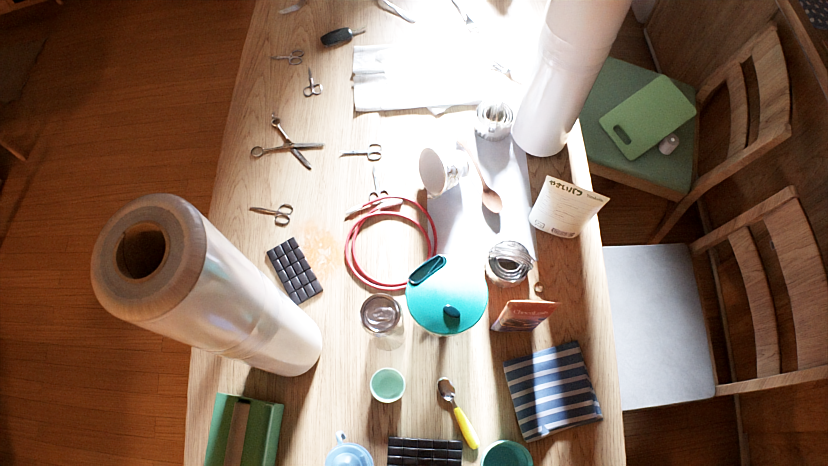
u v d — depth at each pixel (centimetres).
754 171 132.8
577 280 87.7
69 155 179.8
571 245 90.3
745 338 135.5
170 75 194.9
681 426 141.2
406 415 78.7
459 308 72.2
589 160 130.4
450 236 90.8
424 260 89.1
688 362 107.0
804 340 82.3
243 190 94.4
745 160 105.4
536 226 90.3
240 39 202.0
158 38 204.4
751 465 127.3
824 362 75.8
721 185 152.0
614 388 80.2
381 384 80.2
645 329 110.0
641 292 113.6
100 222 167.7
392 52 106.6
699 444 138.7
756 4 119.0
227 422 72.0
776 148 121.2
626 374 106.2
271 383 80.3
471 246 90.1
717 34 142.6
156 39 204.2
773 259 122.6
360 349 82.9
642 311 111.7
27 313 153.1
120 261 36.9
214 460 69.6
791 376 82.5
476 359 82.3
